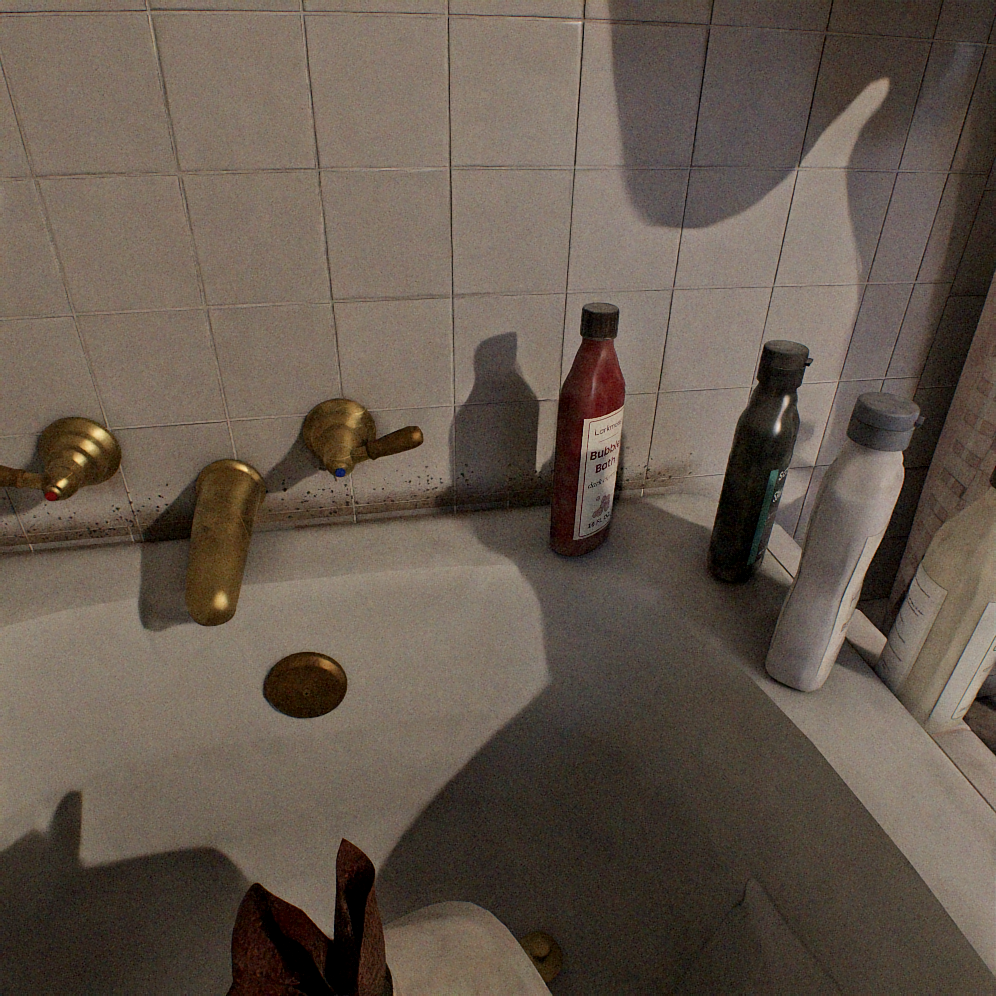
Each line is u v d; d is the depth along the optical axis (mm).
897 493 457
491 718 748
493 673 724
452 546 696
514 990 411
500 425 720
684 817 650
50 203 536
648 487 799
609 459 641
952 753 524
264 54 512
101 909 710
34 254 553
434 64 538
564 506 652
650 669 649
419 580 675
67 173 528
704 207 639
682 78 576
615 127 587
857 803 462
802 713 520
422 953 421
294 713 694
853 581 477
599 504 660
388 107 548
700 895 642
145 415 642
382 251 605
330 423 656
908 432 434
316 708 696
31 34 477
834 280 703
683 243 653
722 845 605
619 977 715
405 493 741
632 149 599
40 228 544
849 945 470
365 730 733
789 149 624
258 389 650
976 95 628
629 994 701
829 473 463
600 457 629
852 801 466
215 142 537
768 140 617
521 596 684
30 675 610
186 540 698
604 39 550
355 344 645
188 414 650
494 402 706
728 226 653
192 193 553
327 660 681
